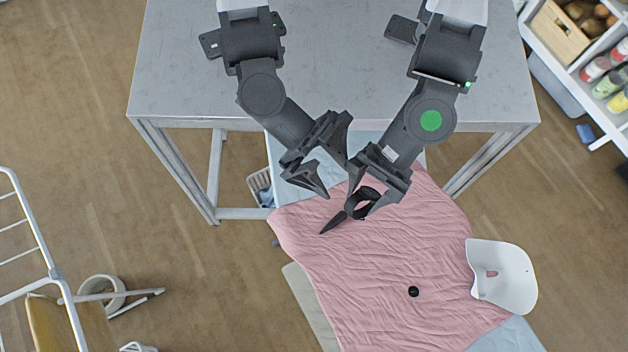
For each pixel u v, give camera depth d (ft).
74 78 6.779
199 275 5.696
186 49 3.044
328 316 2.817
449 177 6.421
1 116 6.464
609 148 6.739
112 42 7.079
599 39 5.743
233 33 1.687
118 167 6.236
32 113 6.507
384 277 2.935
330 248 2.995
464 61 1.600
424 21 2.813
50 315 2.774
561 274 5.931
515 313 2.810
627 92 5.913
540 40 6.639
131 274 5.662
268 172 6.315
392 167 1.746
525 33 6.800
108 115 6.556
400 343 2.776
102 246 5.786
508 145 3.304
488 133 6.746
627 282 5.933
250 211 5.206
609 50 6.369
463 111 2.952
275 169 3.211
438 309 2.870
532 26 6.703
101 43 7.061
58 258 5.700
